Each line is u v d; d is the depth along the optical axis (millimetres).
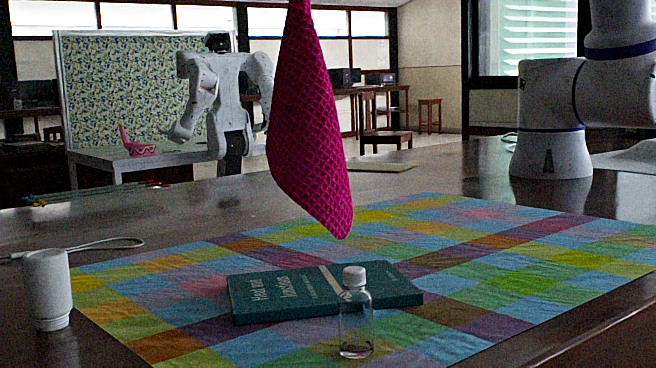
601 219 1142
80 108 4120
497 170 1724
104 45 4168
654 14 5763
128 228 1230
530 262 913
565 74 1512
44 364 649
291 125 826
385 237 1082
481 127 4591
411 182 1597
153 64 4376
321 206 820
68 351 678
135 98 4326
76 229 1240
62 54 3984
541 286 813
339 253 998
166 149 3845
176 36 4452
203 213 1336
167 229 1208
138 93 4335
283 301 754
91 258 1032
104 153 3771
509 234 1067
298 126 820
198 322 741
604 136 2391
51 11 10759
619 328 706
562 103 1515
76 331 732
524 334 673
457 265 913
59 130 5258
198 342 685
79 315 782
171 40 4434
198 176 7807
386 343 663
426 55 11744
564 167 1549
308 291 785
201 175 7877
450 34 11259
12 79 8155
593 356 715
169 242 1112
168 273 932
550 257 932
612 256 924
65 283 737
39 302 722
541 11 4854
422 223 1168
